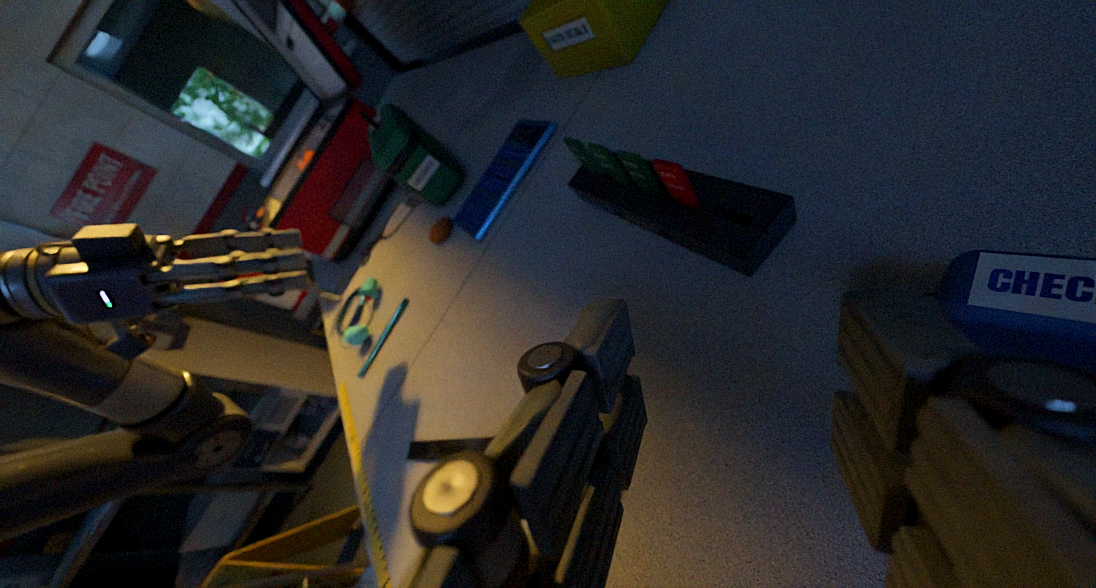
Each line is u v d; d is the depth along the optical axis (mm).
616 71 383
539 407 64
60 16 1415
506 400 290
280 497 2513
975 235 152
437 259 477
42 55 1425
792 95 235
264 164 1995
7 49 1376
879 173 185
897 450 58
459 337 369
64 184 1584
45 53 1428
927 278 156
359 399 457
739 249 190
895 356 55
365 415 430
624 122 338
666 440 198
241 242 386
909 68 196
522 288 335
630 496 198
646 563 181
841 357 76
